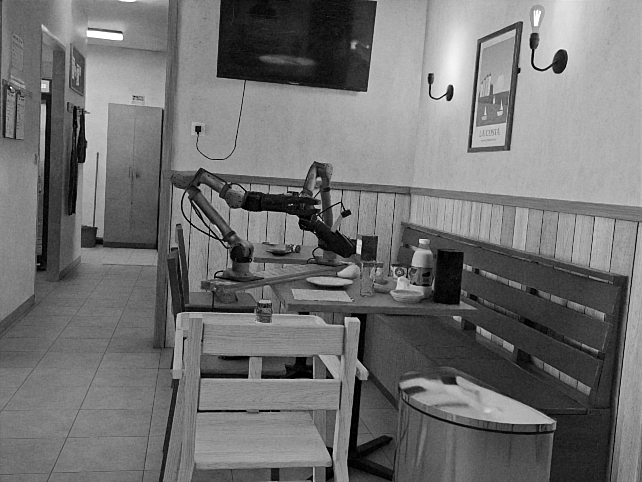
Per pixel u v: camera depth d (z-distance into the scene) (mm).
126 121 9079
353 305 2340
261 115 4333
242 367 2486
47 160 6854
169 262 2387
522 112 3121
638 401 2254
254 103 4316
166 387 3599
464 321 3469
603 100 2521
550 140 2869
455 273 2444
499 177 3314
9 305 4672
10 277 4658
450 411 1703
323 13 4196
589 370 2379
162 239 4281
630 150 2354
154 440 2903
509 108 3200
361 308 2345
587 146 2604
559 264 2640
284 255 3623
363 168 4501
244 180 4337
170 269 2390
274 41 4182
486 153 3471
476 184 3571
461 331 3436
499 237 3283
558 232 2772
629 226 2339
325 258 3135
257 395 1415
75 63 6738
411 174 4571
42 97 6784
